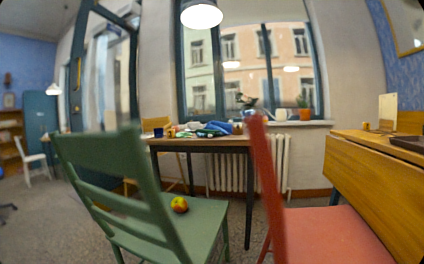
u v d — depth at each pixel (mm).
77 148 229
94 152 208
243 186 1354
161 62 1540
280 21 1203
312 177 1213
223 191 1508
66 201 1207
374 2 614
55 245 586
